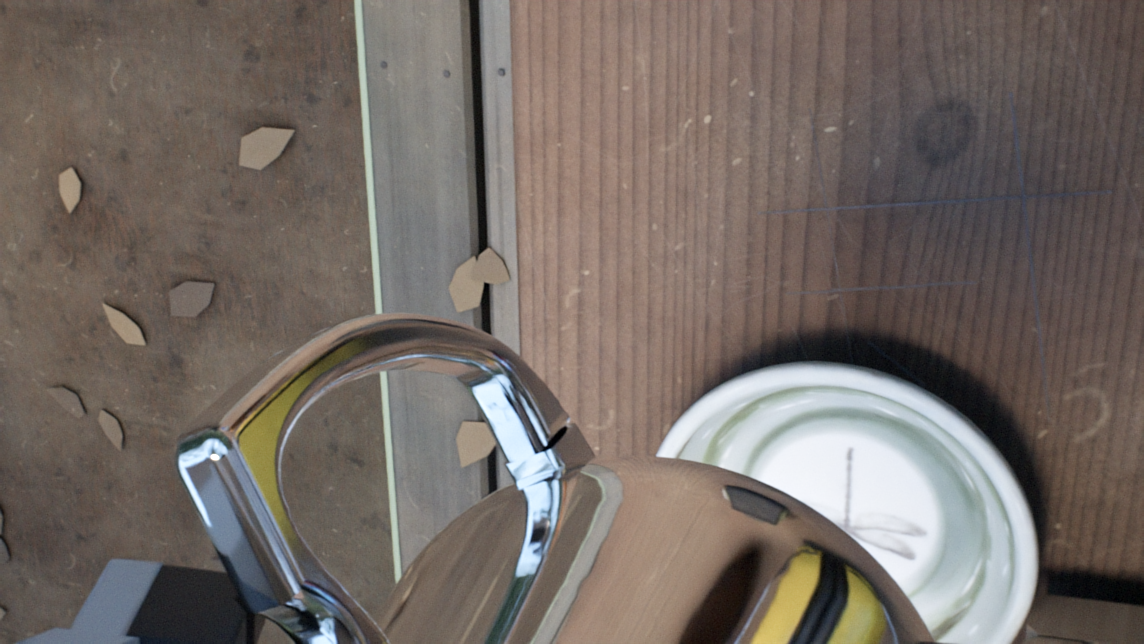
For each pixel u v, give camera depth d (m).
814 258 0.428
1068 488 0.431
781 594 0.183
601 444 0.474
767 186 0.423
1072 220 0.400
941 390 0.431
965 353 0.425
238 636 0.159
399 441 1.510
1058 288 0.409
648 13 0.414
